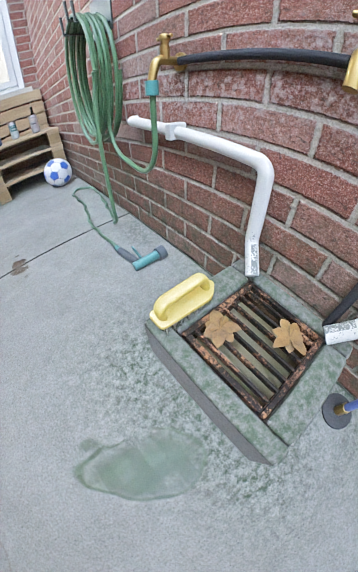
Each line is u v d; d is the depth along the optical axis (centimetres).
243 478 34.3
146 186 76.2
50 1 41.2
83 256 80.5
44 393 46.0
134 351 54.7
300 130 26.6
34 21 61.8
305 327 42.1
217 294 48.0
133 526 27.9
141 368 51.6
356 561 16.3
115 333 58.2
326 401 42.9
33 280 72.5
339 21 10.7
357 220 27.3
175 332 42.2
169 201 69.8
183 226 71.3
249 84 27.4
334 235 32.2
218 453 38.2
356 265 31.0
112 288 69.1
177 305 41.8
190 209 63.2
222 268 66.1
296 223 37.7
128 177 83.6
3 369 49.2
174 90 40.1
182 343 40.3
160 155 59.5
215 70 29.7
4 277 74.3
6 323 59.6
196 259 75.7
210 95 34.7
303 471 33.5
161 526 28.2
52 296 67.2
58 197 122.6
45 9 47.5
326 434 38.1
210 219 58.5
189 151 49.6
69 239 89.2
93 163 107.7
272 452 26.8
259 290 49.2
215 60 27.0
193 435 41.1
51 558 20.5
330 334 34.3
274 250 46.0
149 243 84.4
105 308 63.8
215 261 67.2
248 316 44.7
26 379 48.0
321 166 27.6
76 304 64.9
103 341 56.5
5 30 65.8
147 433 41.4
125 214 101.2
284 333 40.5
